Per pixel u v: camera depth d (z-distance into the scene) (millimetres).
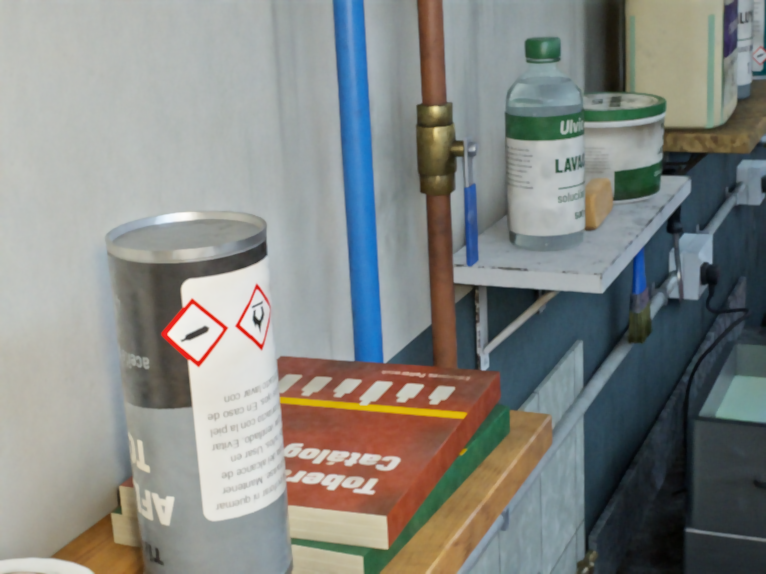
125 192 771
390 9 1100
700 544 1806
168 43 801
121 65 759
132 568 707
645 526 2068
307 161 980
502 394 1440
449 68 1232
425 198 1199
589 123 1390
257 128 908
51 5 698
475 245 1143
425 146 1118
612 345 1887
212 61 849
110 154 755
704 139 1608
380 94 1093
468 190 1121
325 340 1028
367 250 959
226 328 545
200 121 841
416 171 1175
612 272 1215
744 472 1753
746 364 2038
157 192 801
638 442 2088
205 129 847
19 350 692
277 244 946
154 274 535
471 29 1279
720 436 1752
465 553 737
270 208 933
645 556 1977
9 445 690
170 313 538
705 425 1756
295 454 748
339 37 919
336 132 1022
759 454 1738
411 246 1176
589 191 1320
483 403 824
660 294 2088
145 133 785
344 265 1051
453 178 1136
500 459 815
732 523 1780
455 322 1173
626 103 1424
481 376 849
